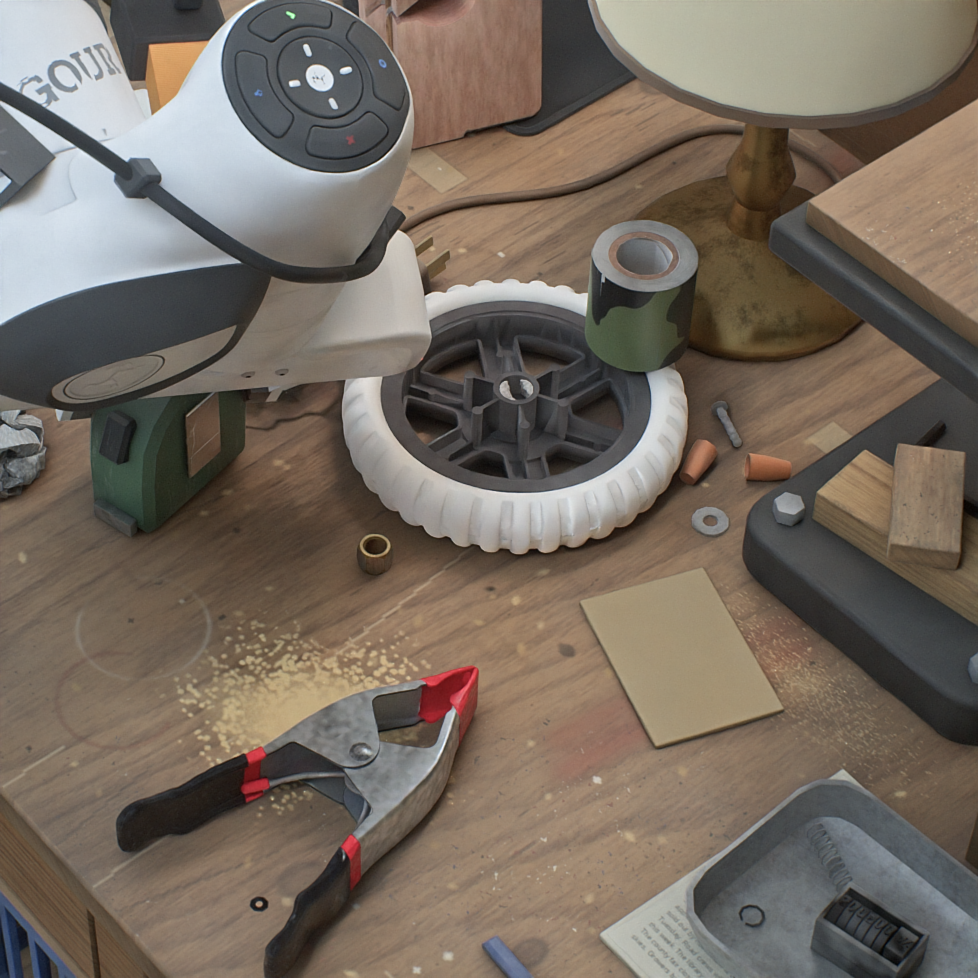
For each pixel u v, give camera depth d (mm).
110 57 1009
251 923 1126
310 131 960
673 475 1298
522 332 1339
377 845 1135
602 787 1174
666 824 1161
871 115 1213
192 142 961
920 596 1211
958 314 1078
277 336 1085
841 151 1458
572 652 1224
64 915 1285
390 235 1095
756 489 1292
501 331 1339
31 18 988
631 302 1270
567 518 1246
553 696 1207
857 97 1208
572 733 1194
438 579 1253
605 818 1163
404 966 1112
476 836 1156
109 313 966
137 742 1189
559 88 1487
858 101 1209
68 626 1233
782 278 1356
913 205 1118
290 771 1174
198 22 1174
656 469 1267
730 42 1200
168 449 1242
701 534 1273
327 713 1165
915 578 1212
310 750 1153
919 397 1295
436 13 1405
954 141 1146
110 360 975
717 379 1341
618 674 1213
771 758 1185
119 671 1215
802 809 1146
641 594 1244
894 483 1217
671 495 1289
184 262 977
